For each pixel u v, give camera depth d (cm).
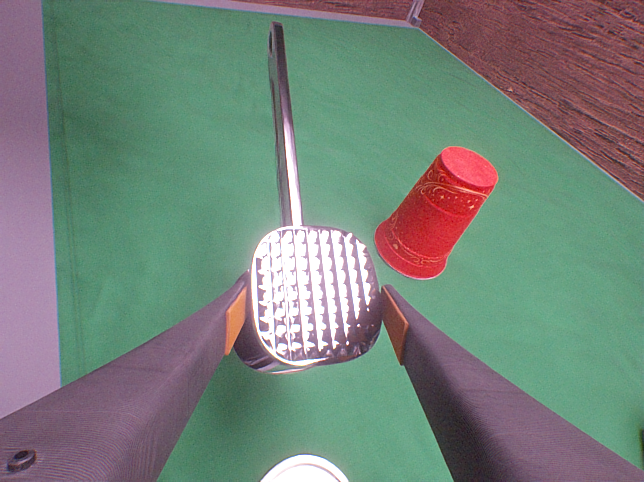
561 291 36.0
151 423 5.6
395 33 78.1
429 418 7.8
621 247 44.2
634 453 26.3
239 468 19.7
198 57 48.9
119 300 24.1
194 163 34.8
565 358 30.5
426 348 8.5
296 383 23.5
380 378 25.1
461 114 58.6
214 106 42.1
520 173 50.3
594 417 27.4
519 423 5.7
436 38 82.3
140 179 31.7
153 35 49.8
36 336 21.5
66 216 27.4
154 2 57.0
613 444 26.4
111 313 23.4
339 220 34.7
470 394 6.5
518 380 27.9
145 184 31.5
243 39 56.4
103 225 27.7
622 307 36.8
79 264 25.1
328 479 20.2
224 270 27.7
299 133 42.9
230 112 42.1
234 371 23.0
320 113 47.3
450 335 29.1
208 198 32.3
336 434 22.0
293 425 21.8
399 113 53.1
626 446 26.5
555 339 31.6
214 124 39.8
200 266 27.4
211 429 20.6
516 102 68.9
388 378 25.3
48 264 24.6
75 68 40.1
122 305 24.0
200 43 51.8
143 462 5.4
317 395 23.3
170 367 6.7
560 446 5.3
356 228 34.6
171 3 58.5
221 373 22.7
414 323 9.9
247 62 51.6
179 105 40.5
